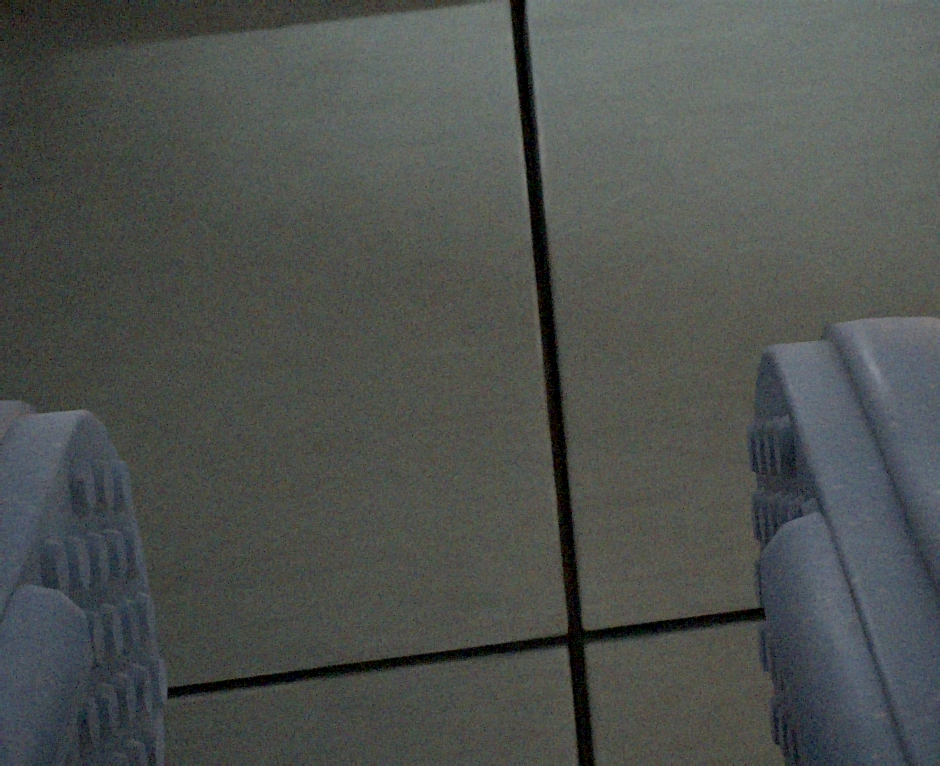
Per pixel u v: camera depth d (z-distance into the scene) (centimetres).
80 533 11.0
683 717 51.7
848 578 8.9
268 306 46.3
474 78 44.6
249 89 44.2
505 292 46.7
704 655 51.0
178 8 43.4
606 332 47.3
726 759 52.4
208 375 46.8
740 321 47.5
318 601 49.5
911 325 11.0
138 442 47.3
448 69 44.4
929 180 46.5
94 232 45.2
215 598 49.2
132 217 45.2
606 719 51.5
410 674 50.5
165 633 49.4
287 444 47.7
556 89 44.8
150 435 47.3
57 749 8.8
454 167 45.3
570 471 48.7
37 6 43.1
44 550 10.1
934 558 8.8
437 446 48.1
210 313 46.2
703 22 44.5
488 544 49.2
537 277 48.8
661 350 47.6
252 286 46.1
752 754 52.4
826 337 11.4
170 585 48.9
